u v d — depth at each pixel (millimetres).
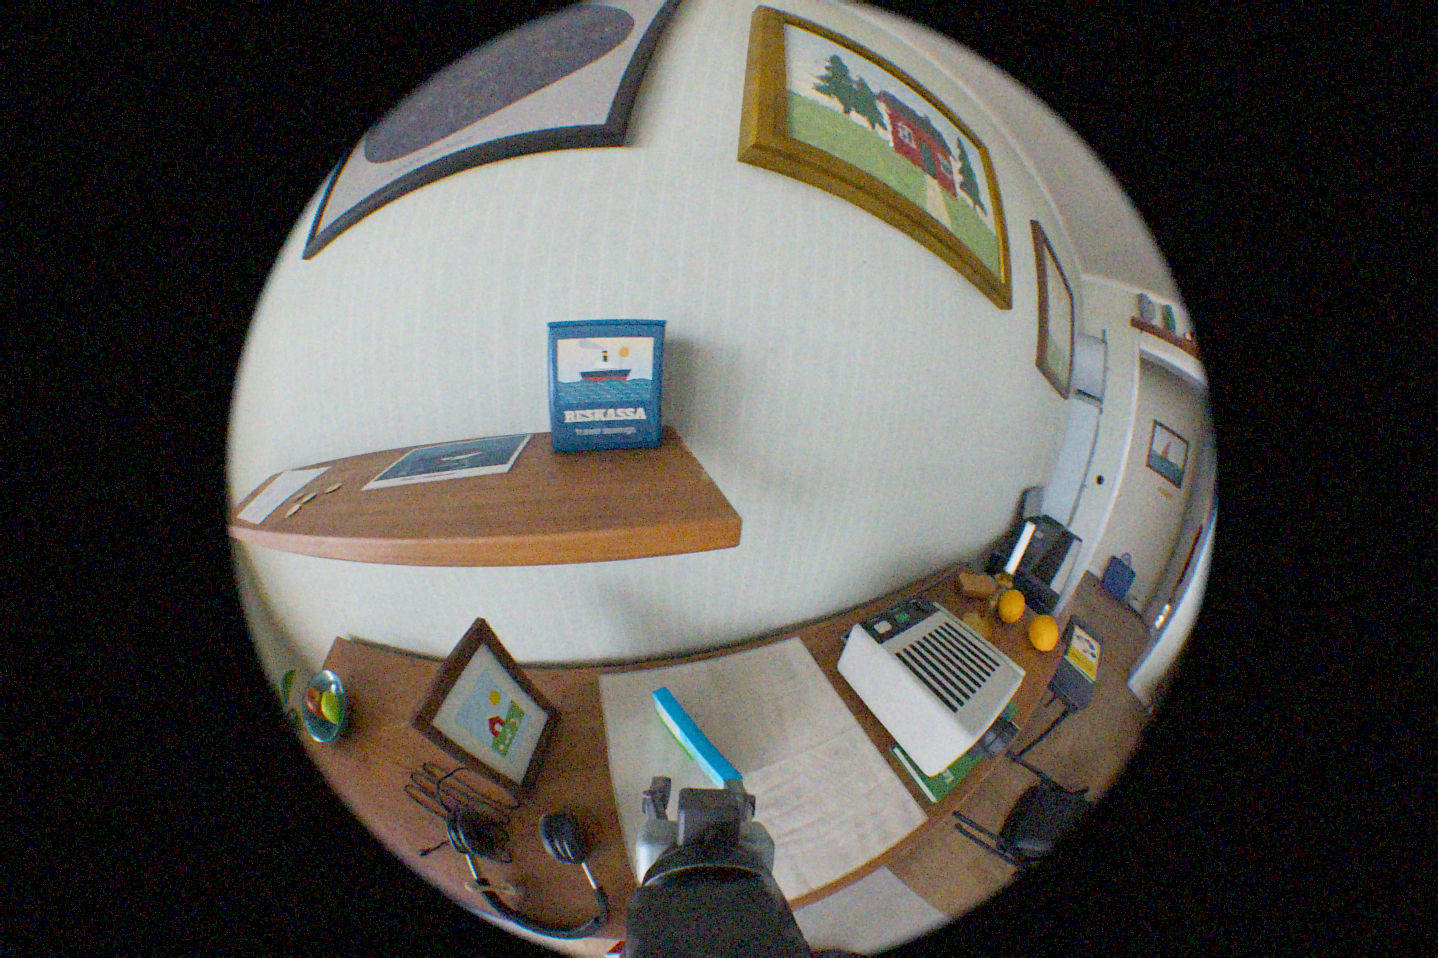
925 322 370
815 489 416
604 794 209
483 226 166
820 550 470
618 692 359
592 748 267
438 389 216
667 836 59
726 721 333
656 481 180
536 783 194
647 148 182
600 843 142
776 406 349
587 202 196
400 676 230
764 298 294
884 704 293
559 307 236
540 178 164
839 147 206
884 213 265
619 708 334
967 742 162
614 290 247
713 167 212
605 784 223
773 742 302
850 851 134
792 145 186
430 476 154
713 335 295
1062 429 913
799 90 150
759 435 356
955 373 432
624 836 159
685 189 218
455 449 210
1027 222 353
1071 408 892
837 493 433
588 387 204
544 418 272
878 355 366
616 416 220
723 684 393
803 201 253
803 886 97
